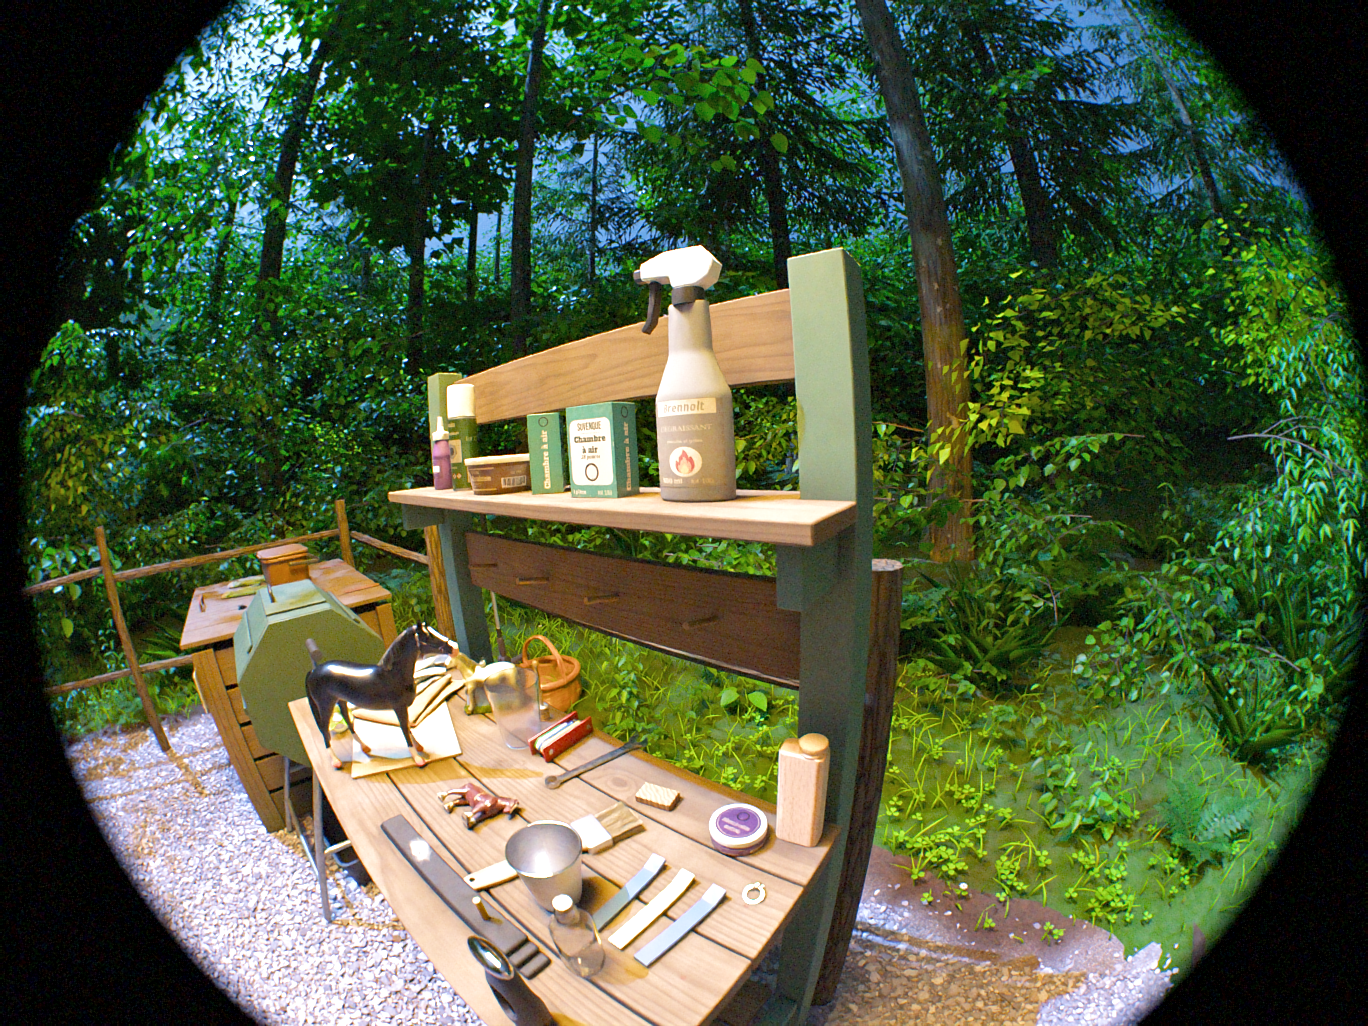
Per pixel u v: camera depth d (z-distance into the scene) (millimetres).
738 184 6917
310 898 805
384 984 614
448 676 812
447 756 591
